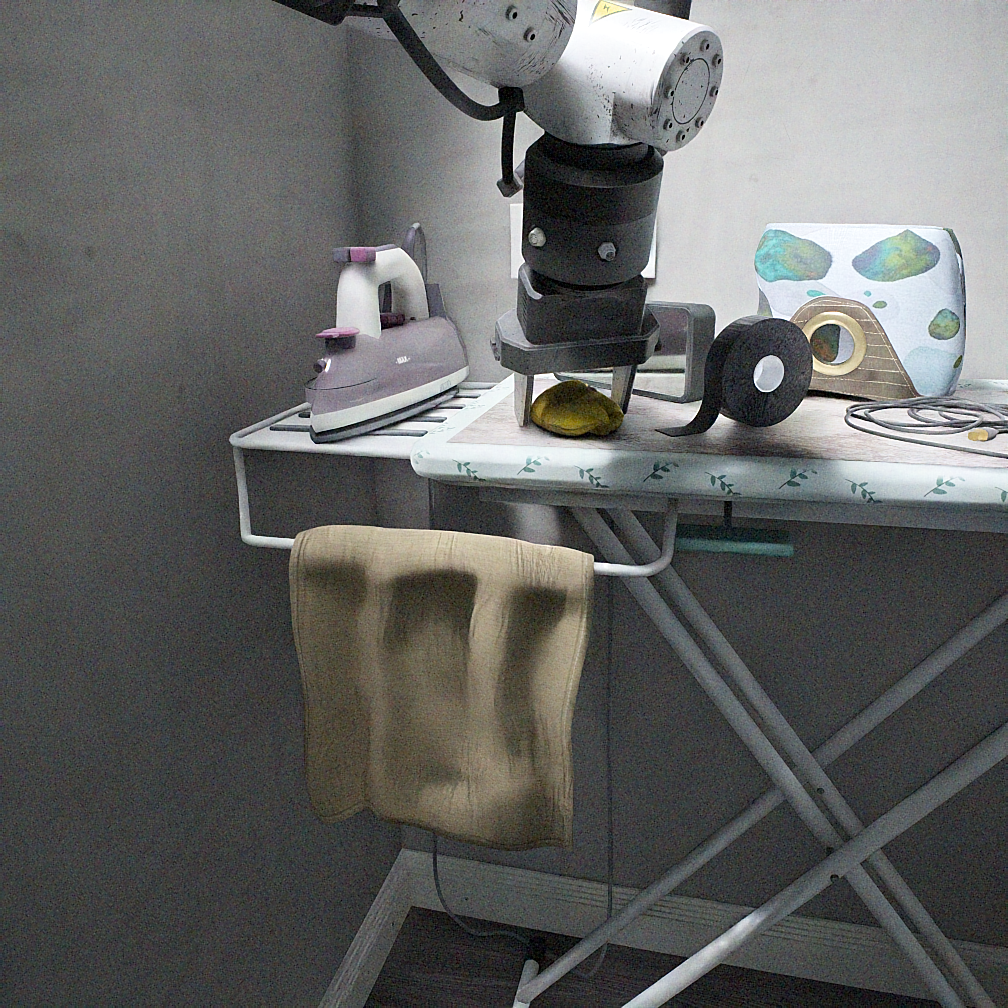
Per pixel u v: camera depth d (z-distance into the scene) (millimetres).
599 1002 1141
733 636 1050
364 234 1007
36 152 529
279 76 809
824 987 1154
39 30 523
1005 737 663
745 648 1051
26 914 559
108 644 626
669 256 926
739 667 839
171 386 680
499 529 1086
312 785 649
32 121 524
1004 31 782
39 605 557
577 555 547
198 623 738
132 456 639
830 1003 1129
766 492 549
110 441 615
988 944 1095
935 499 522
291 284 860
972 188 830
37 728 561
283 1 278
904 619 987
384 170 977
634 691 1110
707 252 915
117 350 615
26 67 515
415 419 762
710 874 1172
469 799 629
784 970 1174
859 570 982
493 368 1019
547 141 498
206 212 710
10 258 515
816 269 708
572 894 1233
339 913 1080
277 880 909
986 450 561
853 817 863
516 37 379
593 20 445
